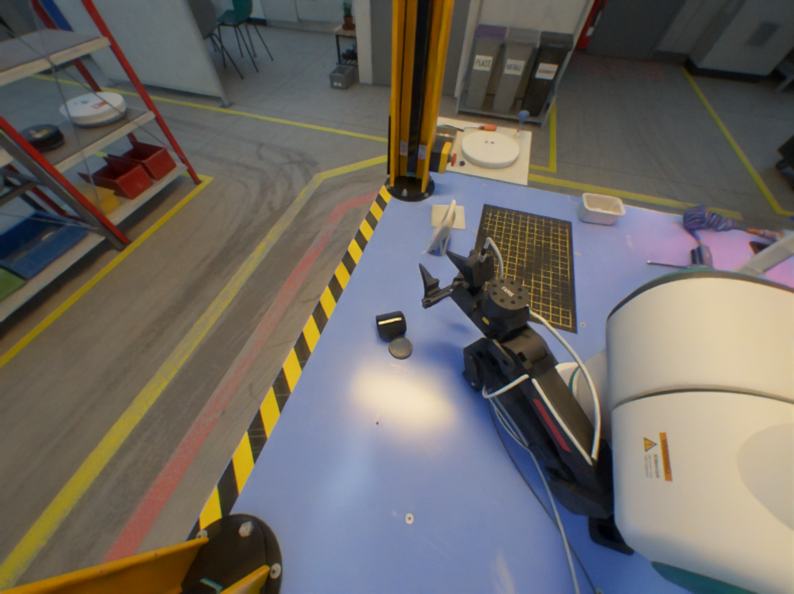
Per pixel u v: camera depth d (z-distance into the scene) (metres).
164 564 0.406
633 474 0.330
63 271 1.696
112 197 1.895
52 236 1.680
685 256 0.892
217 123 2.969
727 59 3.637
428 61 0.775
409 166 0.996
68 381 1.463
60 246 1.728
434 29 0.726
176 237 2.044
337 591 0.466
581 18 2.584
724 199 2.376
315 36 4.581
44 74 3.603
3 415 1.368
